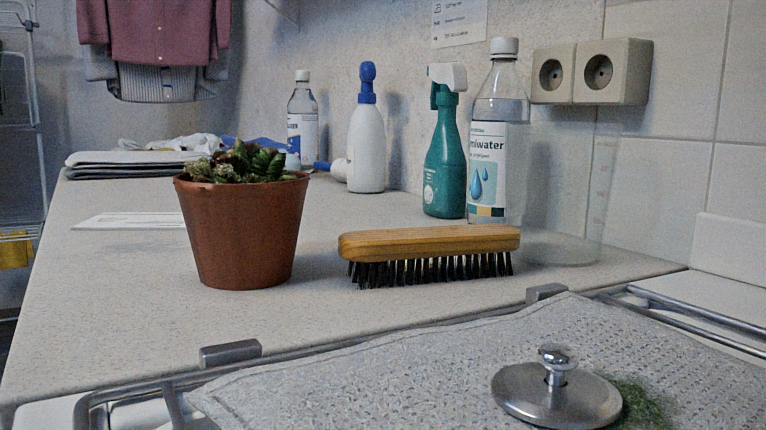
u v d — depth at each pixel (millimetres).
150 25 1760
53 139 2613
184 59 1834
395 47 1063
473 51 858
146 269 529
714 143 541
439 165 786
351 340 350
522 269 548
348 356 317
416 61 1002
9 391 296
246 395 275
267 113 1809
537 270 545
